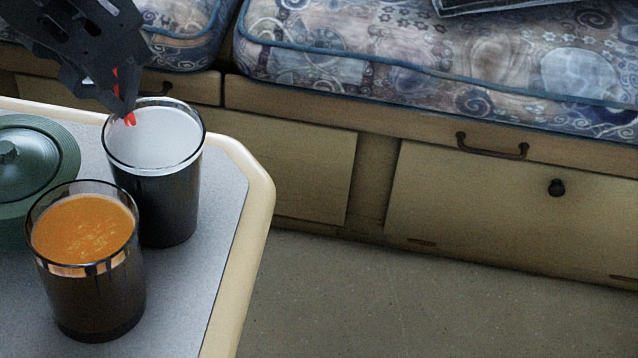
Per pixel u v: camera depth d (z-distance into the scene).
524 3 1.183
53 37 0.466
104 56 0.453
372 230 1.495
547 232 1.396
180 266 0.618
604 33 1.227
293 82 1.226
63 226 0.533
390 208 1.417
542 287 1.491
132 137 0.576
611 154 1.243
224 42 1.315
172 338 0.578
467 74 1.190
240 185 0.674
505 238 1.425
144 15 1.207
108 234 0.532
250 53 1.208
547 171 1.293
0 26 1.229
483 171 1.316
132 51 0.464
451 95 1.195
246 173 0.686
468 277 1.493
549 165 1.287
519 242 1.427
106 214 0.542
